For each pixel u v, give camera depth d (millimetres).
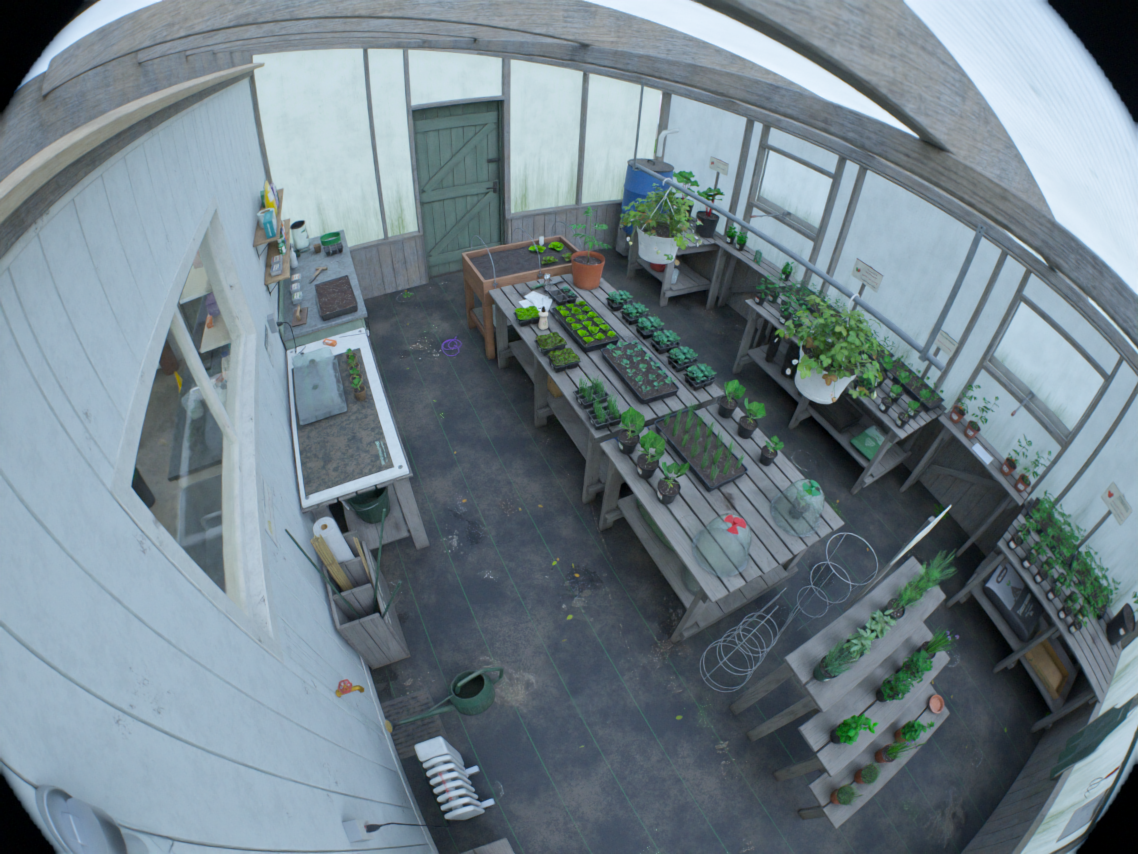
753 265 4405
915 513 3435
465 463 3629
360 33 1456
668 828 2012
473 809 1640
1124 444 1807
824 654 1733
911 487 3625
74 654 402
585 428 3617
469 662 2626
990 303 2684
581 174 5288
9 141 218
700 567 2272
